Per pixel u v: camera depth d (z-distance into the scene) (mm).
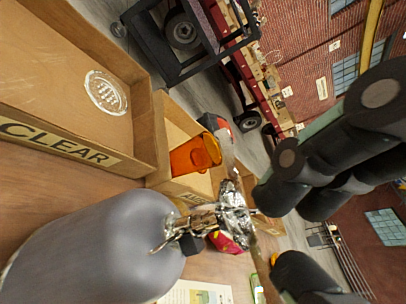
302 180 107
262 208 122
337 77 10124
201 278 505
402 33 8737
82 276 204
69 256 212
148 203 230
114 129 432
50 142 288
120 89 496
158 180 441
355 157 92
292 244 5481
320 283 108
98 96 429
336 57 8970
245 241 210
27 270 229
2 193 259
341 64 9532
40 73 346
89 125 384
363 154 90
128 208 217
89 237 209
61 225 244
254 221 836
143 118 478
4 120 247
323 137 95
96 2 1998
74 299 211
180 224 221
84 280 204
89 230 213
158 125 498
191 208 138
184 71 3317
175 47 3224
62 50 399
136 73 502
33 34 368
